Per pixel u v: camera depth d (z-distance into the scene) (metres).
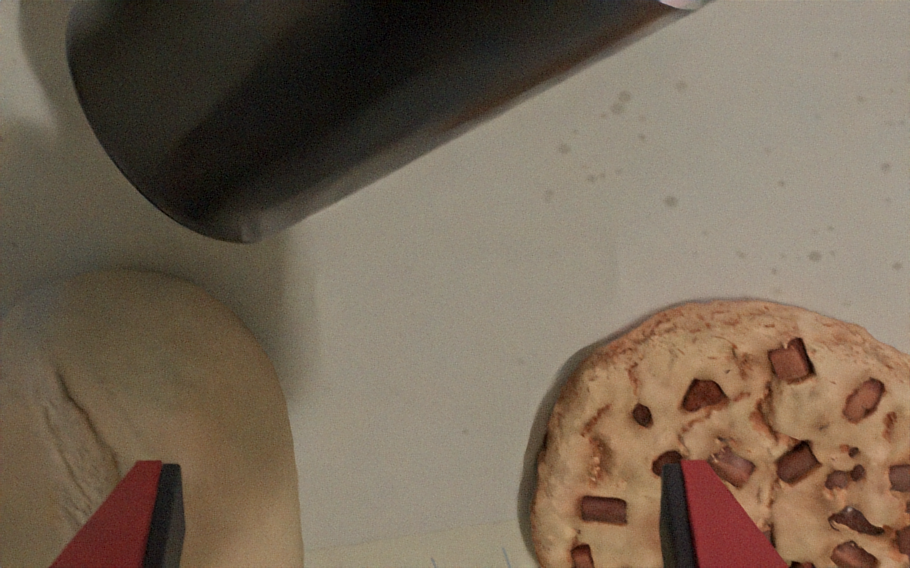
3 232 0.447
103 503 0.225
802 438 0.427
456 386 0.450
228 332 0.428
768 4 0.397
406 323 0.444
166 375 0.418
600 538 0.448
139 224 0.441
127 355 0.418
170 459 0.419
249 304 0.447
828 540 0.439
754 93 0.406
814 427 0.425
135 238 0.443
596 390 0.431
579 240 0.428
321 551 0.477
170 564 0.224
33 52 0.425
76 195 0.440
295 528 0.449
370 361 0.450
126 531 0.220
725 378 0.423
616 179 0.420
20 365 0.423
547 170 0.421
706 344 0.422
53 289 0.432
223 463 0.424
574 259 0.430
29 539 0.431
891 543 0.439
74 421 0.419
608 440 0.435
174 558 0.227
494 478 0.460
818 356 0.419
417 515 0.468
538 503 0.449
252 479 0.430
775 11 0.397
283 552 0.445
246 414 0.427
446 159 0.423
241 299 0.447
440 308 0.441
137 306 0.424
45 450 0.421
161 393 0.418
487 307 0.439
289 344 0.451
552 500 0.446
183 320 0.424
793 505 0.436
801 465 0.431
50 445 0.421
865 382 0.420
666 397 0.428
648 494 0.440
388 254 0.436
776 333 0.419
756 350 0.420
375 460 0.462
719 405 0.429
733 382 0.424
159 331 0.421
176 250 0.443
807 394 0.421
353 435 0.460
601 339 0.438
